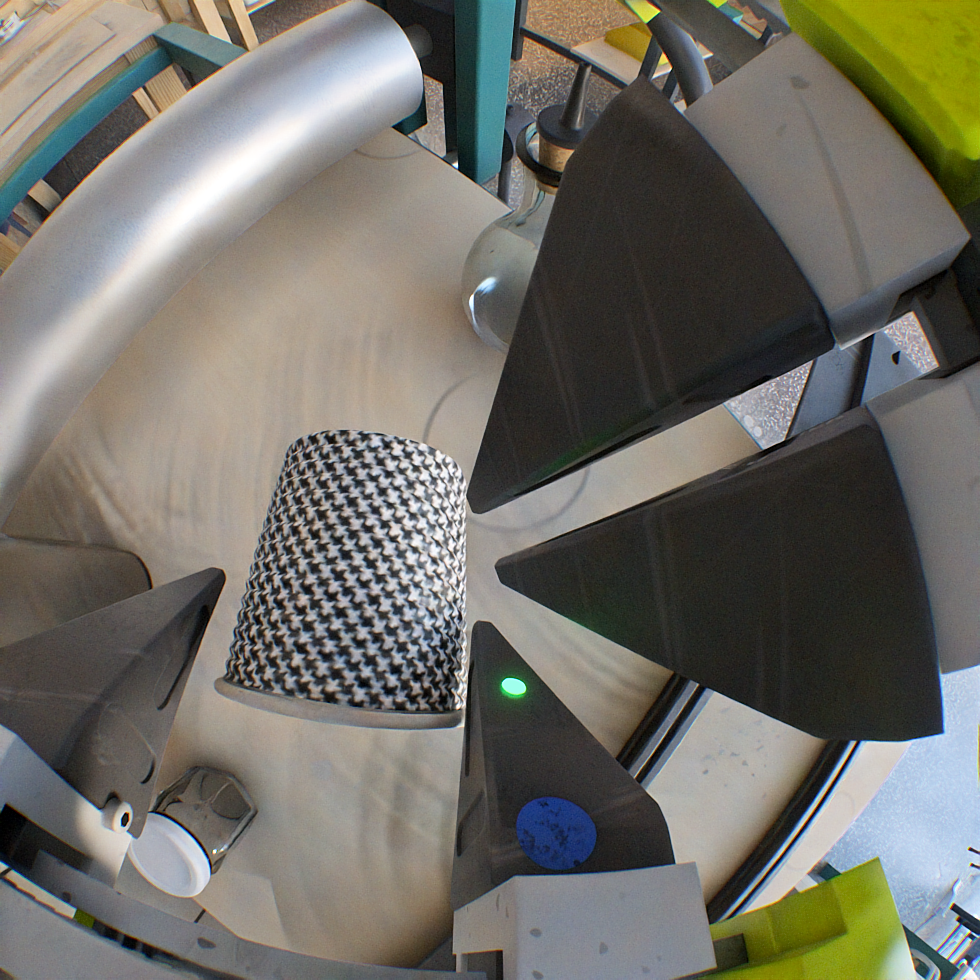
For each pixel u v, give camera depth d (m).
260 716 0.227
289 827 0.220
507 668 0.084
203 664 0.229
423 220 0.262
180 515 0.238
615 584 0.051
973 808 1.047
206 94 0.141
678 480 0.248
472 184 0.266
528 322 0.050
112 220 0.143
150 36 0.364
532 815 0.051
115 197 0.139
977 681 1.121
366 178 0.265
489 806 0.052
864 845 1.043
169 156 0.144
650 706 0.234
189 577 0.086
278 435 0.245
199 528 0.238
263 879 0.213
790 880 0.219
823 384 0.230
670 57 0.180
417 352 0.252
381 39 0.159
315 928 0.210
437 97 1.298
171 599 0.077
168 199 0.154
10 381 0.142
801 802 0.219
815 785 0.216
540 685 0.080
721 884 0.220
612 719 0.233
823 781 0.212
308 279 0.255
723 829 0.225
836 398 0.230
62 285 0.141
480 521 0.243
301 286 0.255
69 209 0.133
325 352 0.251
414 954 0.210
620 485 0.247
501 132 0.265
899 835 1.044
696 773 0.230
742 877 0.213
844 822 0.225
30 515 0.234
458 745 0.230
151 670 0.062
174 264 0.180
